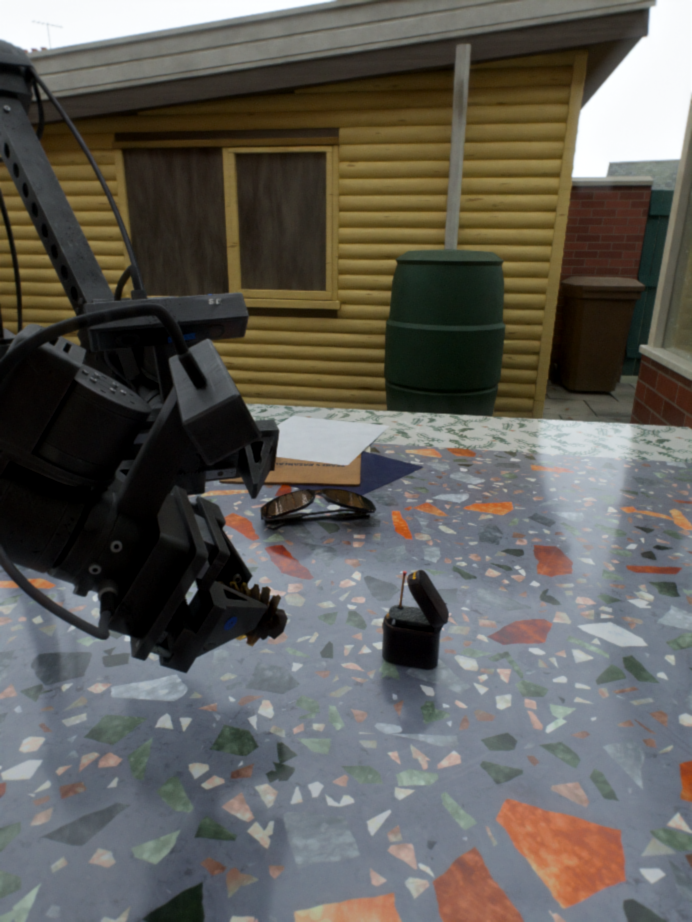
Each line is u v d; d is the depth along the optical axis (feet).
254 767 1.374
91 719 1.508
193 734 1.466
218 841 1.201
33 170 2.156
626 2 8.669
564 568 2.264
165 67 10.036
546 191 10.084
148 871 1.141
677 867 1.161
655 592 2.110
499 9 8.964
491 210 10.337
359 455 3.441
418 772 1.366
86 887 1.111
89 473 1.036
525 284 10.581
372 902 1.092
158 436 1.076
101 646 1.786
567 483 3.107
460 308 9.002
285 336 11.650
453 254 8.922
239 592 1.234
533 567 2.268
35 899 1.090
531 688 1.636
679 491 3.020
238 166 10.834
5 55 2.209
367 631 1.873
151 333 1.569
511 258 10.505
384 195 10.583
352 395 11.779
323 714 1.534
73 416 0.990
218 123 10.651
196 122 10.707
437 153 10.180
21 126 2.211
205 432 0.931
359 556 2.334
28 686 1.619
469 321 9.069
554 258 10.336
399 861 1.166
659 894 1.112
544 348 10.830
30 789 1.311
